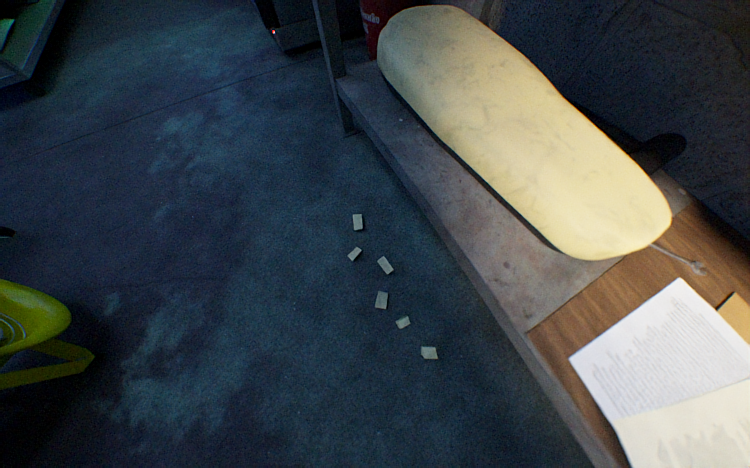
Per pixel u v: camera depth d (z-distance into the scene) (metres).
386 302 0.445
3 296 0.366
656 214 0.243
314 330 0.433
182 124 0.698
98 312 0.447
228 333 0.431
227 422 0.368
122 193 0.582
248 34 0.952
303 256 0.499
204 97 0.757
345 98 0.489
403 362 0.408
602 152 0.277
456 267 0.484
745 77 0.271
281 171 0.603
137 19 1.068
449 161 0.382
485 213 0.338
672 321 0.264
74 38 1.002
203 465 0.342
